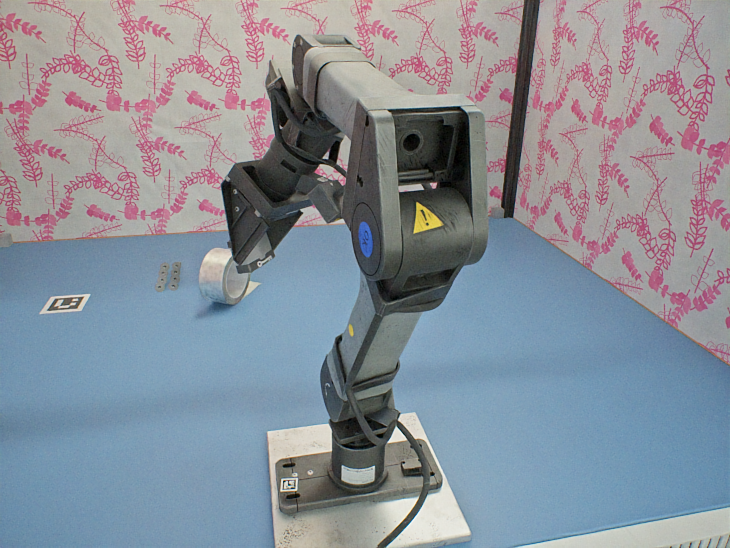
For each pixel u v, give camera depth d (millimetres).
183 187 1389
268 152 633
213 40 1276
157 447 701
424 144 411
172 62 1275
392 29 1350
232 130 1361
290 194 654
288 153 610
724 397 814
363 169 386
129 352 905
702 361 903
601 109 1166
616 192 1137
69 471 662
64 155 1302
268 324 997
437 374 859
